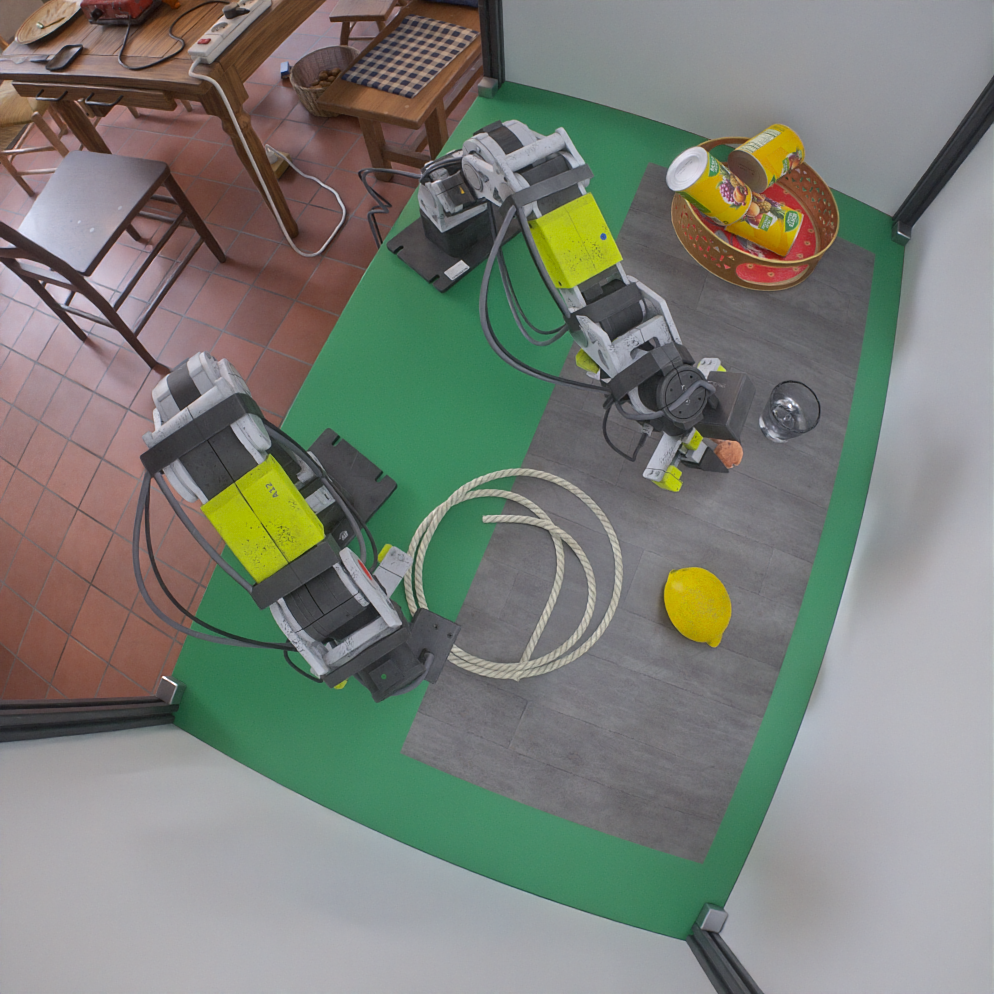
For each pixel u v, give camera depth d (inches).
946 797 16.03
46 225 53.58
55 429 67.47
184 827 19.90
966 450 22.64
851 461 32.60
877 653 24.82
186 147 77.11
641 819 28.85
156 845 17.52
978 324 23.88
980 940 11.38
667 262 35.67
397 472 33.29
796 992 17.85
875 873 17.65
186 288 70.94
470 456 33.35
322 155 74.91
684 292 35.17
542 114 38.87
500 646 31.08
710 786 29.06
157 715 29.18
